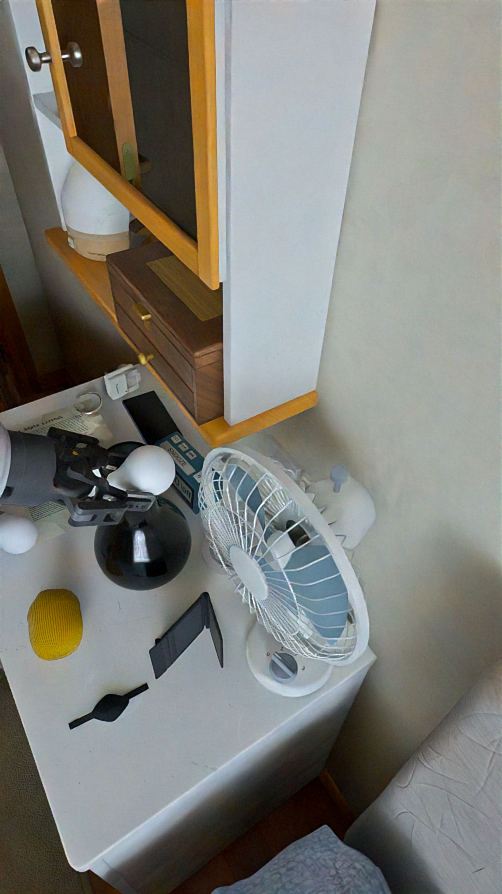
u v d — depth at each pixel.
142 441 1.101
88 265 0.889
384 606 0.785
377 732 0.986
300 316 0.601
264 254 0.519
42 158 1.373
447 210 0.445
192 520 0.978
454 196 0.435
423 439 0.575
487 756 0.487
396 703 0.875
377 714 0.955
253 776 0.900
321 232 0.541
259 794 1.041
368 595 0.813
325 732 1.013
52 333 2.178
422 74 0.420
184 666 0.809
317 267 0.568
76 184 0.825
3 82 1.399
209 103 0.404
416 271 0.496
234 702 0.778
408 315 0.525
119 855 0.731
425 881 0.729
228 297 0.534
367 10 0.425
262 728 0.757
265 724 0.760
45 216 1.579
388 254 0.516
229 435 0.655
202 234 0.487
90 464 0.631
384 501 0.681
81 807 0.694
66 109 0.662
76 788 0.707
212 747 0.740
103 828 0.680
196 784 0.712
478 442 0.512
